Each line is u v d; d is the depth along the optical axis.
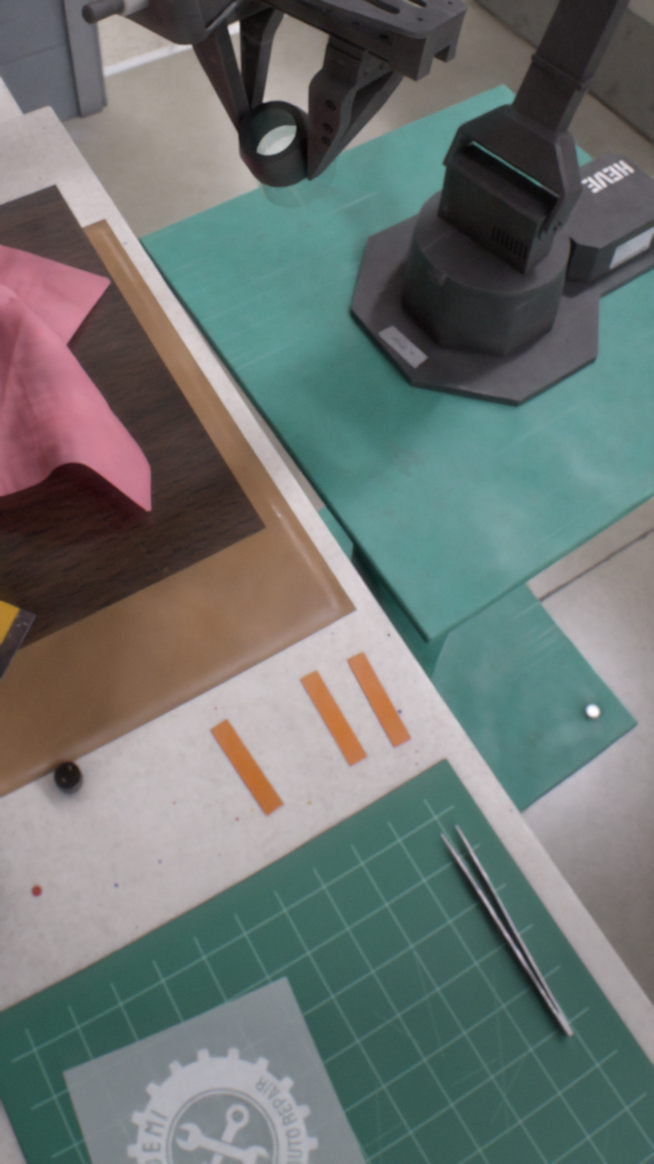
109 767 0.584
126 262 0.858
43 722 0.602
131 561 0.674
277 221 0.943
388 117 2.369
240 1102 0.462
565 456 0.770
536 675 1.479
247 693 0.614
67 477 0.718
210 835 0.558
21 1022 0.487
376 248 0.907
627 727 1.421
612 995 0.495
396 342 0.835
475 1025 0.486
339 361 0.834
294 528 0.691
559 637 1.519
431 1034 0.483
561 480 0.756
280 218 0.945
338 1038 0.483
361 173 0.986
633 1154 0.439
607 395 0.808
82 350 0.795
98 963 0.508
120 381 0.775
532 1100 0.460
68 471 0.721
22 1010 0.491
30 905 0.531
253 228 0.937
